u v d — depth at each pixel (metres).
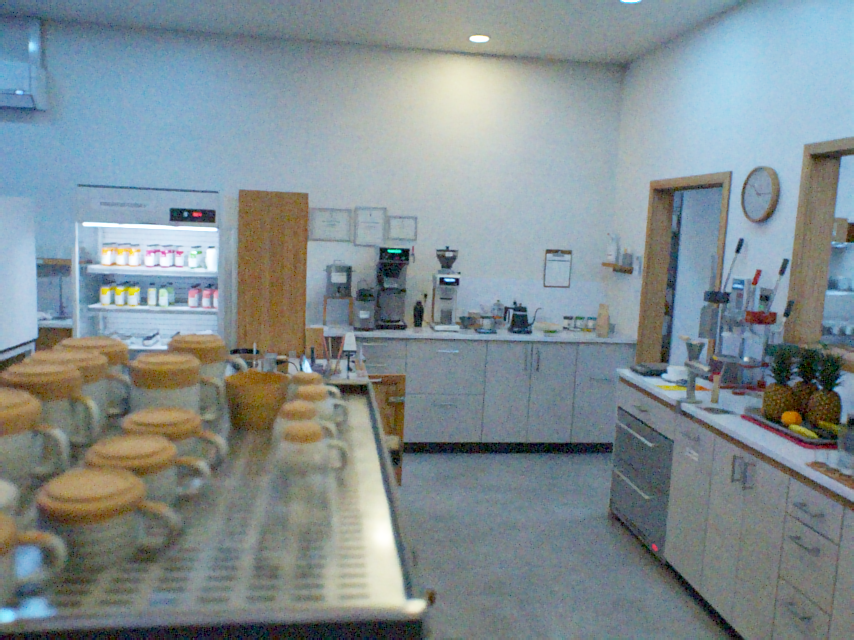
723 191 4.238
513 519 4.222
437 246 5.776
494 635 3.013
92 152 5.342
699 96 4.581
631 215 5.568
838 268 6.268
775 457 2.690
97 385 0.913
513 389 5.348
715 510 3.128
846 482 2.358
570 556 3.776
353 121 5.561
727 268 4.204
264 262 3.982
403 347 5.196
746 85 4.061
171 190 4.801
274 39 5.406
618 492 4.162
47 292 5.429
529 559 3.720
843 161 6.143
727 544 3.028
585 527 4.154
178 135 5.406
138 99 5.335
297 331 4.070
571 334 5.505
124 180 5.397
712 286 4.073
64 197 5.357
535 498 4.567
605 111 5.813
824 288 3.579
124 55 5.283
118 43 5.267
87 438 0.819
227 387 0.945
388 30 5.069
